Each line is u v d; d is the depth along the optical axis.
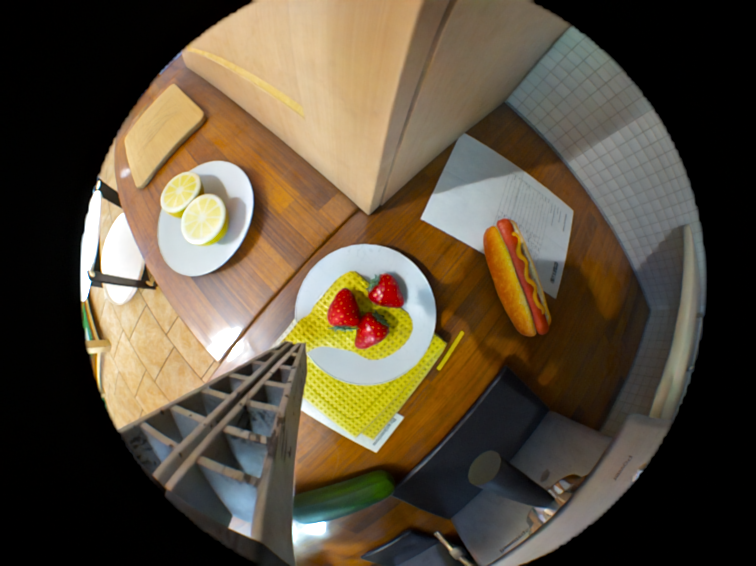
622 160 0.251
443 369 0.280
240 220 0.240
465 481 0.255
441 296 0.288
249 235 0.256
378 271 0.263
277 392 0.063
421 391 0.274
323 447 0.247
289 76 0.146
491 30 0.085
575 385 0.316
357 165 0.192
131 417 0.804
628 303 0.359
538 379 0.303
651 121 0.139
